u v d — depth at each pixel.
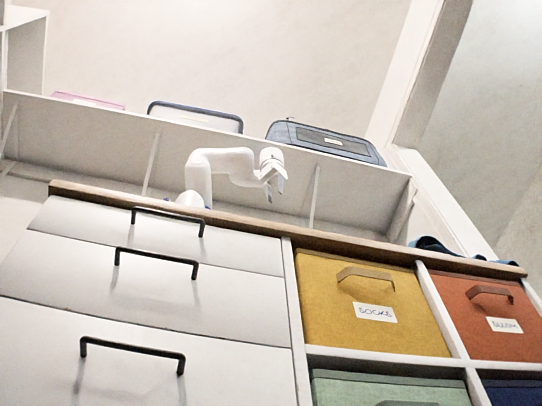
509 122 2.429
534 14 2.104
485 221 2.783
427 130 2.435
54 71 2.138
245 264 0.784
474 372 0.682
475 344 0.754
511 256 2.708
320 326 0.707
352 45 2.175
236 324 0.653
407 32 2.071
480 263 0.981
